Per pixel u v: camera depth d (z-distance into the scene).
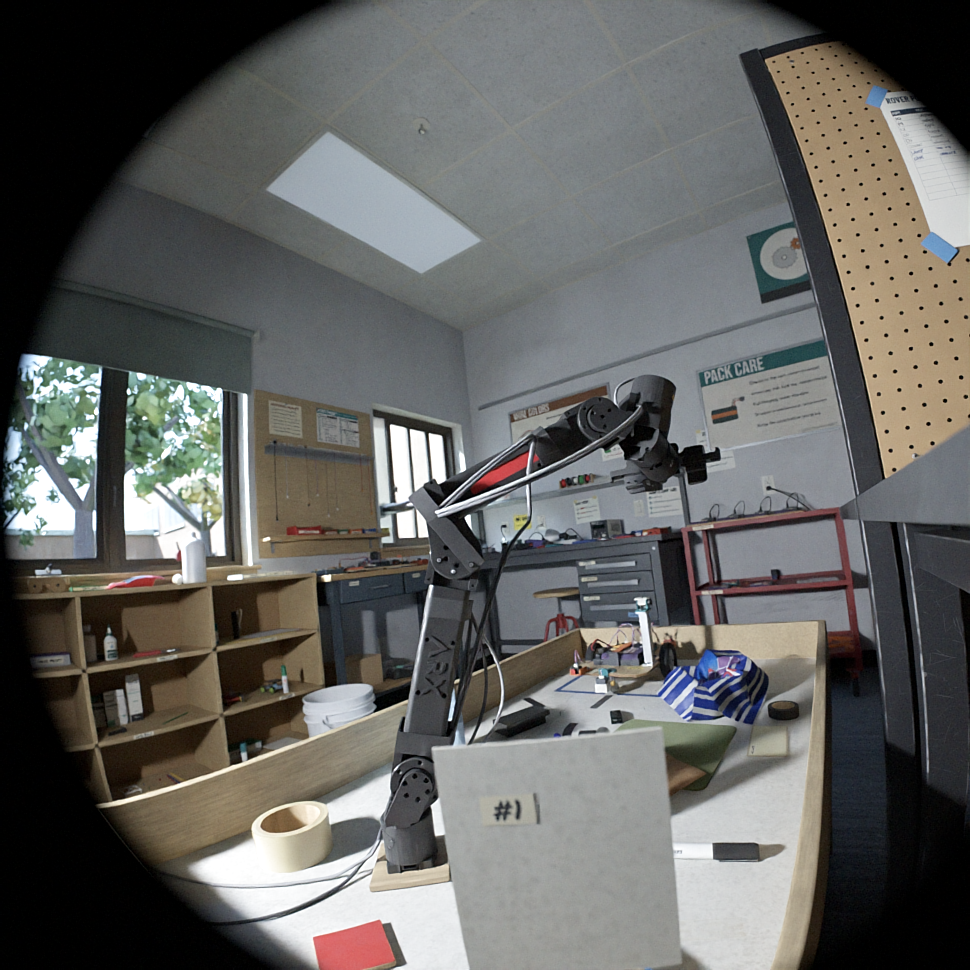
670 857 0.191
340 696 2.142
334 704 1.876
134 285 1.954
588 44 1.701
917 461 0.202
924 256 0.553
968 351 0.528
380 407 3.282
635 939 0.189
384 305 3.386
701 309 3.073
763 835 0.498
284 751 0.676
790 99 0.638
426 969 0.351
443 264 3.137
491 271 3.311
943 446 0.156
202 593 1.843
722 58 1.781
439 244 2.927
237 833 0.587
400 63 1.686
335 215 2.520
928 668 0.479
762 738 0.754
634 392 0.647
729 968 0.317
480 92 1.891
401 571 2.667
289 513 2.525
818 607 2.659
